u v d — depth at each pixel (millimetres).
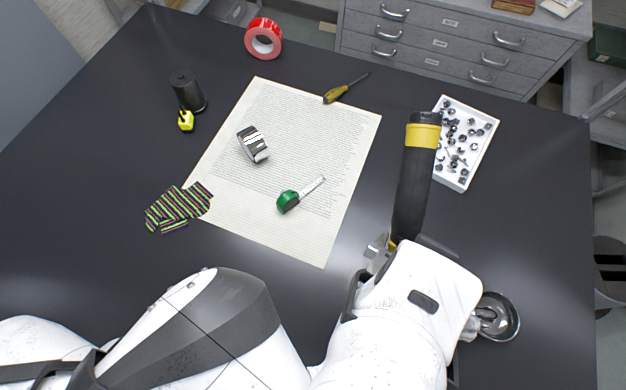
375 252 350
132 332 178
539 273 758
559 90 1700
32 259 768
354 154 907
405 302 212
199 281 192
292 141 926
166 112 973
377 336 195
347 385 160
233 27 1151
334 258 772
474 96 1008
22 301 724
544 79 1280
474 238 797
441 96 969
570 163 897
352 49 1509
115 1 1476
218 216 820
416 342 194
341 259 771
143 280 747
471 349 684
